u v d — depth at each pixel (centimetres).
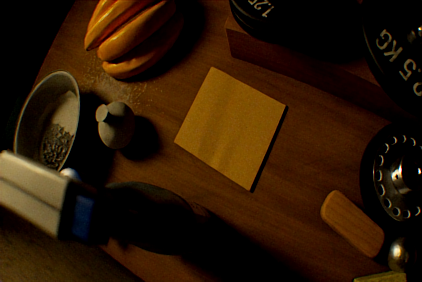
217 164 36.4
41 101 42.5
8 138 42.7
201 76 40.5
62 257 35.3
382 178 29.4
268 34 28.6
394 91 23.0
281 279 31.6
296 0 27.5
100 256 46.0
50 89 42.3
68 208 9.6
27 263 27.5
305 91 37.0
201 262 34.0
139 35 37.3
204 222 29.0
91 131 42.2
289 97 37.2
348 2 36.9
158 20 38.0
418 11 23.2
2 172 11.0
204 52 41.5
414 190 25.9
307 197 33.5
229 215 34.9
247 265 32.9
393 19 24.9
